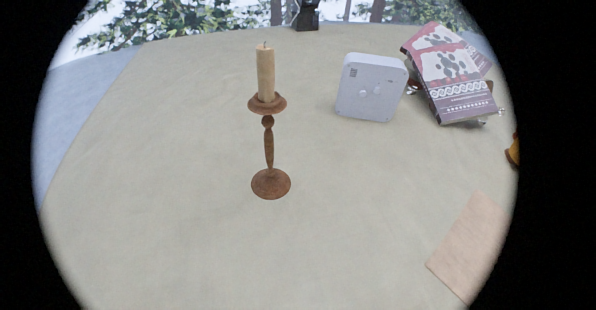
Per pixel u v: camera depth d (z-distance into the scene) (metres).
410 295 0.203
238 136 0.386
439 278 0.211
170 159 0.348
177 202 0.290
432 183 0.305
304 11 0.804
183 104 0.467
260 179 0.302
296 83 0.525
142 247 0.244
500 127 0.405
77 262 0.225
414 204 0.281
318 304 0.203
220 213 0.278
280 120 0.419
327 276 0.222
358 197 0.292
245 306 0.203
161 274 0.223
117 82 0.570
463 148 0.357
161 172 0.329
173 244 0.248
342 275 0.222
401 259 0.231
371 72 0.350
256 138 0.382
